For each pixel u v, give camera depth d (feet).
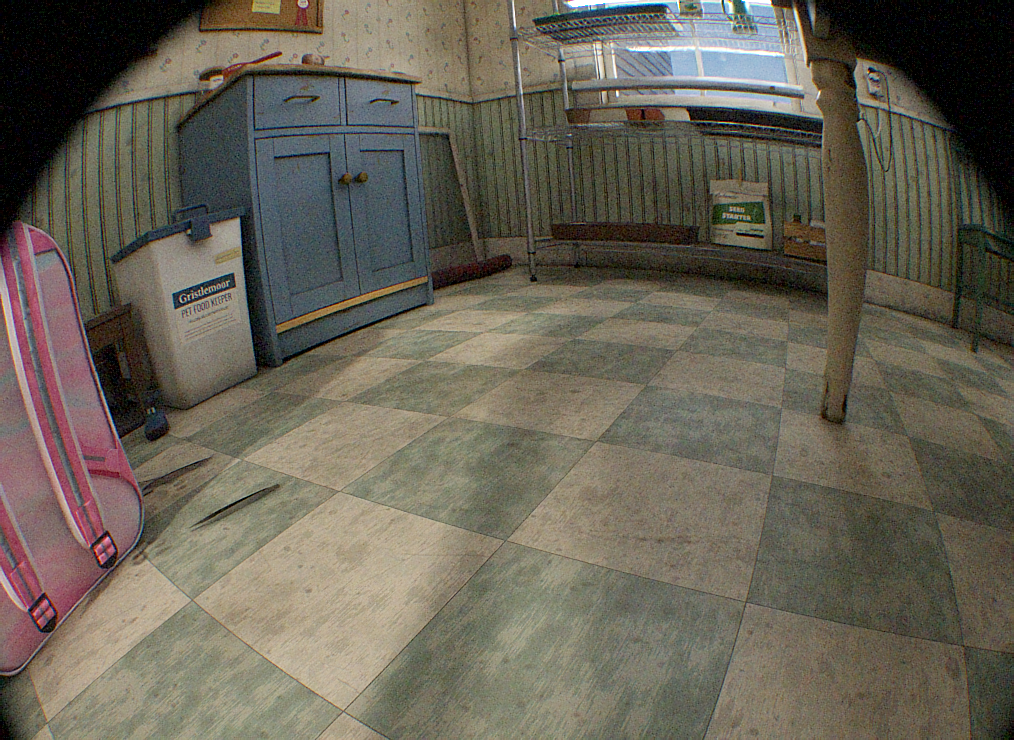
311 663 1.214
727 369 2.943
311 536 1.722
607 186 6.641
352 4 4.137
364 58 4.768
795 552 1.441
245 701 1.088
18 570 1.035
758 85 4.016
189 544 1.709
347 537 1.706
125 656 1.178
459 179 6.875
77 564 1.374
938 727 0.770
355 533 1.724
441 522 1.750
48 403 1.158
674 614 1.291
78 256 2.790
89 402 1.418
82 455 1.363
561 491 1.867
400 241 4.686
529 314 4.479
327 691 1.134
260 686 1.136
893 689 0.920
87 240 2.818
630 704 1.060
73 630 1.245
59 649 1.152
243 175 3.029
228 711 1.054
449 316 4.678
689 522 1.639
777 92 3.971
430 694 1.128
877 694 0.924
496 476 1.995
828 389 2.189
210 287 3.062
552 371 3.032
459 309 4.940
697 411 2.409
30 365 1.051
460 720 1.059
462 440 2.295
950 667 0.905
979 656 0.890
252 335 3.780
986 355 3.630
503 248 7.935
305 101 3.128
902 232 4.681
